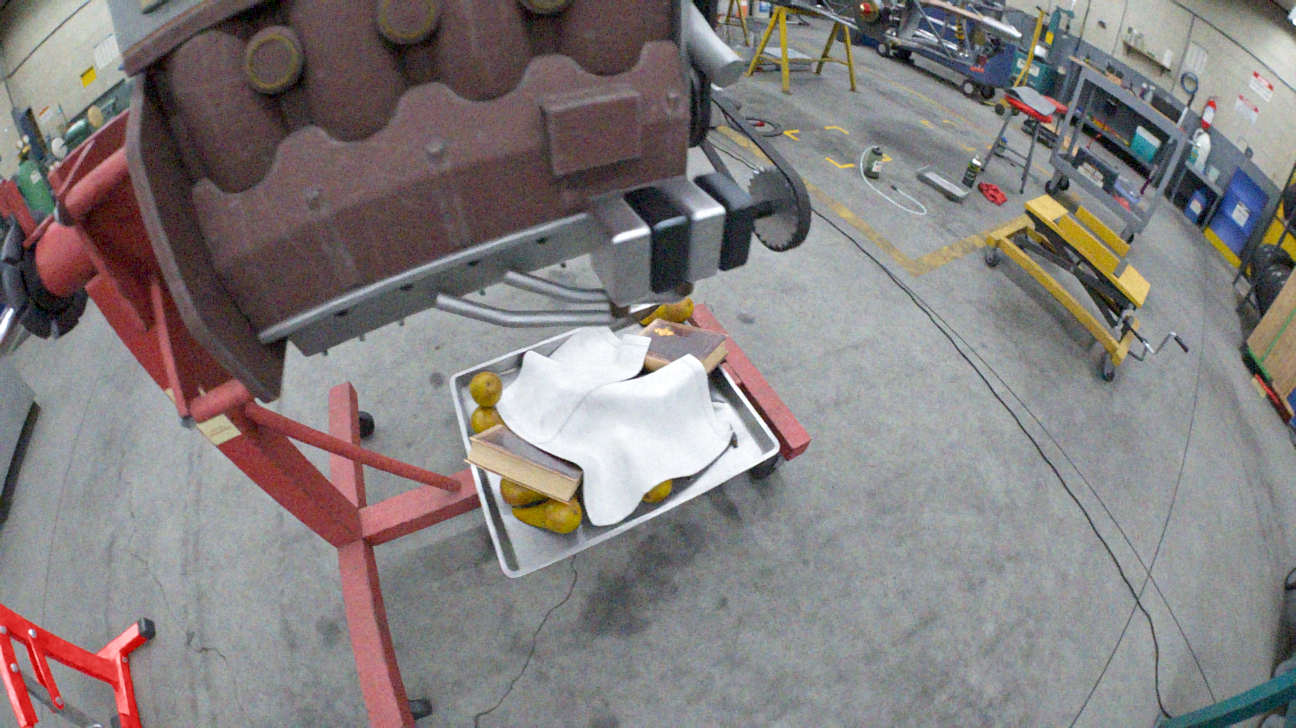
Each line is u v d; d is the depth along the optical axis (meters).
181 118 0.193
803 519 0.885
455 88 0.290
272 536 0.814
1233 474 0.730
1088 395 1.056
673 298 0.458
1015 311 1.314
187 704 0.495
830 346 1.200
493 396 0.773
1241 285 1.798
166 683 0.505
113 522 0.730
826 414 1.055
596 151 0.351
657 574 0.821
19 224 0.139
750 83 2.829
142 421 0.987
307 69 0.223
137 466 0.872
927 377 1.124
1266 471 0.666
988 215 1.769
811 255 1.471
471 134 0.309
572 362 0.949
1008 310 1.316
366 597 0.628
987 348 1.195
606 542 0.864
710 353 0.833
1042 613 0.669
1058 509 0.826
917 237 1.583
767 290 1.349
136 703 0.433
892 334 1.231
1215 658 0.377
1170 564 0.631
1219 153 2.021
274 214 0.262
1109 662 0.538
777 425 0.862
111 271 0.194
